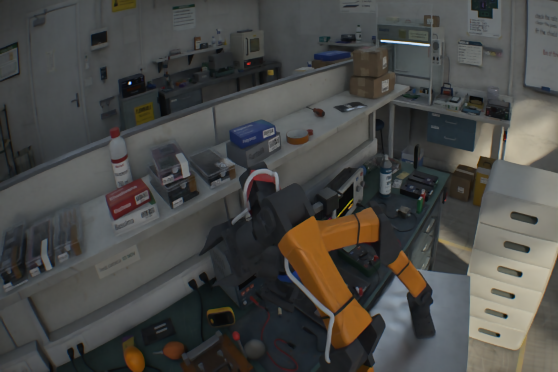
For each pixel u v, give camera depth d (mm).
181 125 915
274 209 454
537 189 1238
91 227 505
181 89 3464
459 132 2782
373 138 2020
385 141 4023
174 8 3744
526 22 2642
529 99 2757
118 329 612
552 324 1304
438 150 3566
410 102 3071
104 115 2925
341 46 4199
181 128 915
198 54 4229
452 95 3074
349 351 372
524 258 1203
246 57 4365
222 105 1060
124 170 642
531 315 1179
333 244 704
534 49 2620
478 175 2735
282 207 462
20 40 1568
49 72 2075
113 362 507
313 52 4531
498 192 1278
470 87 3189
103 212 575
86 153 598
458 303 928
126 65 3181
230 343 695
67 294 478
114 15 2907
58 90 2232
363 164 1778
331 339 414
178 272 875
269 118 1275
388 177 1529
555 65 2484
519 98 2833
